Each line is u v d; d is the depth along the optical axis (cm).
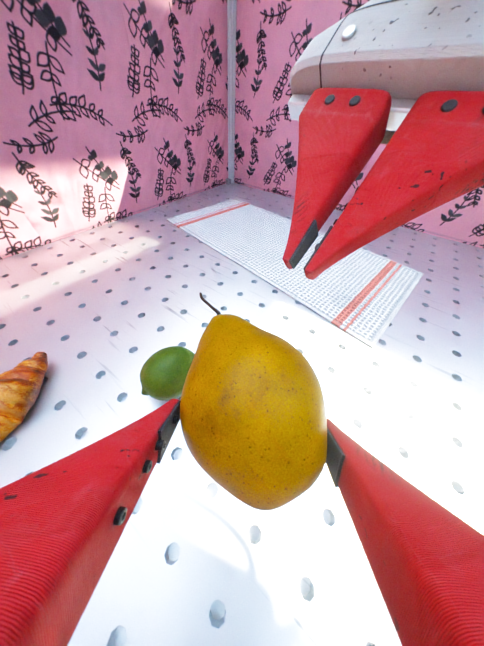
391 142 8.2
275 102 64.0
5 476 19.9
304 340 32.5
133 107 50.2
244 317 35.3
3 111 35.9
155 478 20.2
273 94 63.1
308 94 11.0
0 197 40.1
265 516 18.7
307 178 9.7
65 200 48.1
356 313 36.6
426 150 7.5
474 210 52.9
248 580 16.2
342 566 16.9
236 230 57.0
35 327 32.2
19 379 23.3
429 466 21.8
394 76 8.4
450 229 57.6
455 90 7.7
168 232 55.4
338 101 9.3
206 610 15.2
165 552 17.1
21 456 21.0
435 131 7.4
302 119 10.1
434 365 30.2
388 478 6.1
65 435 22.4
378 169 8.3
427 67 7.6
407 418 25.0
